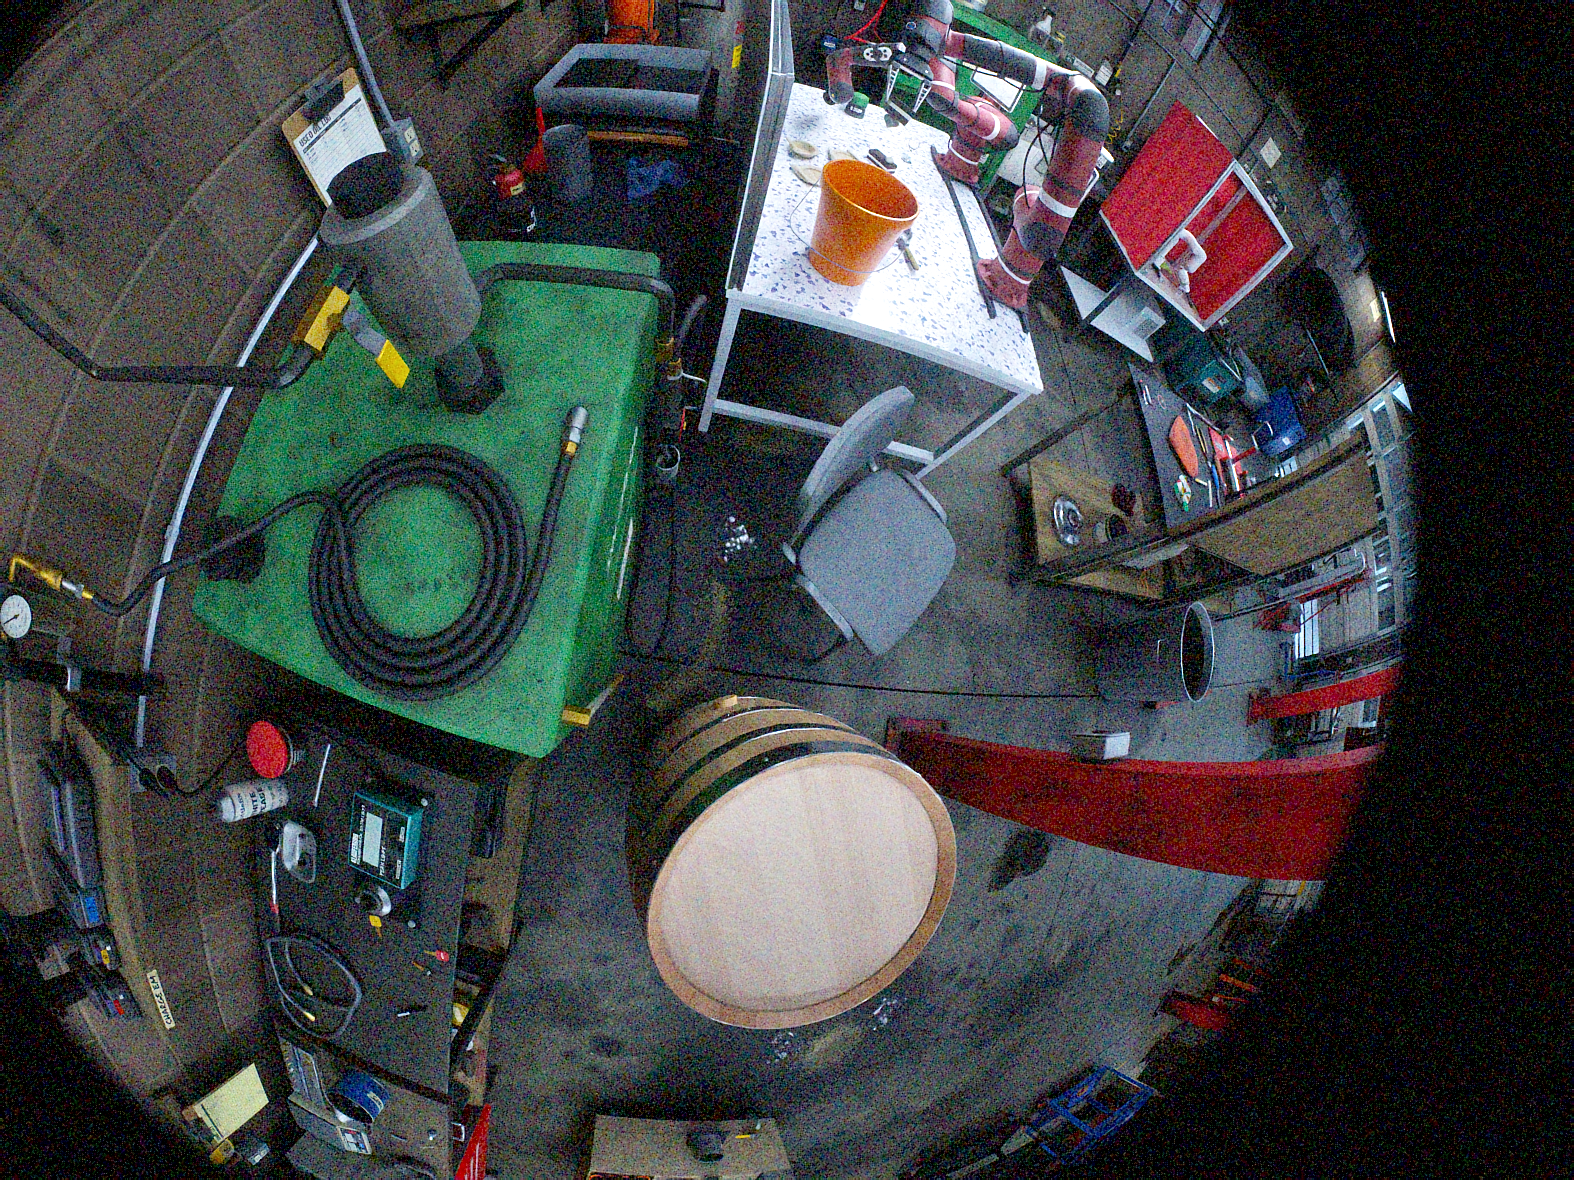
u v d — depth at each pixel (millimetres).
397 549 499
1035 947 1103
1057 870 1244
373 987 521
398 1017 499
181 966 274
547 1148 777
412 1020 501
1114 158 1516
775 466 1835
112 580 364
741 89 2301
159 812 387
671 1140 700
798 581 1215
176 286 394
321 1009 473
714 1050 1081
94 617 327
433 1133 338
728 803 662
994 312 1091
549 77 1139
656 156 1195
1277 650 1399
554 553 500
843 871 616
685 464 1833
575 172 1027
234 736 616
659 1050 1086
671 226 1083
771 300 1087
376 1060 436
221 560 426
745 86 2272
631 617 1619
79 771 194
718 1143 639
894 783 663
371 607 478
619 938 1282
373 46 534
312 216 624
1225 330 1560
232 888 509
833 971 548
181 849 412
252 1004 401
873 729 1525
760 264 1119
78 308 237
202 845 467
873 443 1134
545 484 523
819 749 675
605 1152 607
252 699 678
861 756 656
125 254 283
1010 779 869
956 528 1763
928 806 639
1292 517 415
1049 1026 829
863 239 920
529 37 1073
